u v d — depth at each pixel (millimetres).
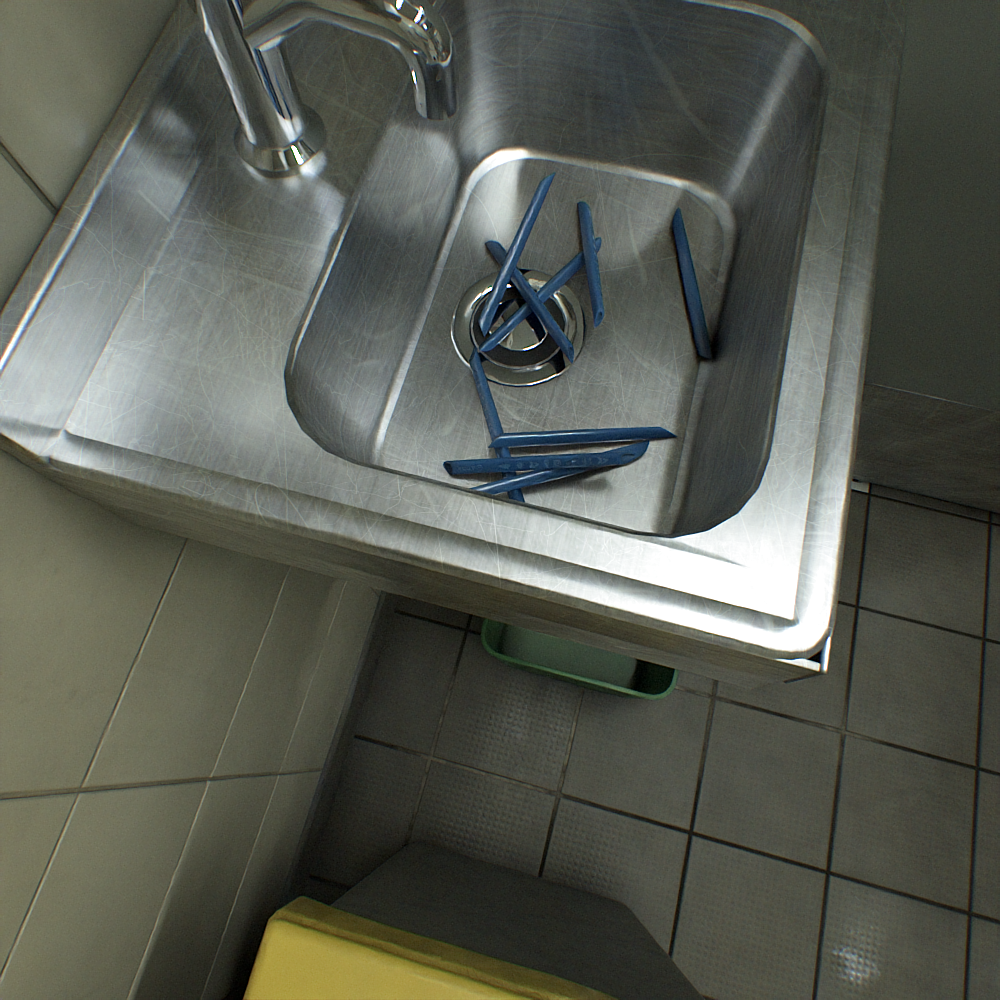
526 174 527
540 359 477
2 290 295
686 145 500
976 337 839
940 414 995
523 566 304
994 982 1001
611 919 873
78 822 444
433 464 453
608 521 440
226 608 575
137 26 332
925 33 549
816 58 403
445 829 1070
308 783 948
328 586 822
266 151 366
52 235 305
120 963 547
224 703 617
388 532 309
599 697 1131
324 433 371
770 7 412
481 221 514
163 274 355
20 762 378
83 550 386
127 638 448
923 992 998
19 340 291
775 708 1123
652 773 1094
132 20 328
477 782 1091
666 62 453
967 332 835
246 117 349
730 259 497
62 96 300
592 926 798
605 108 491
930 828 1065
